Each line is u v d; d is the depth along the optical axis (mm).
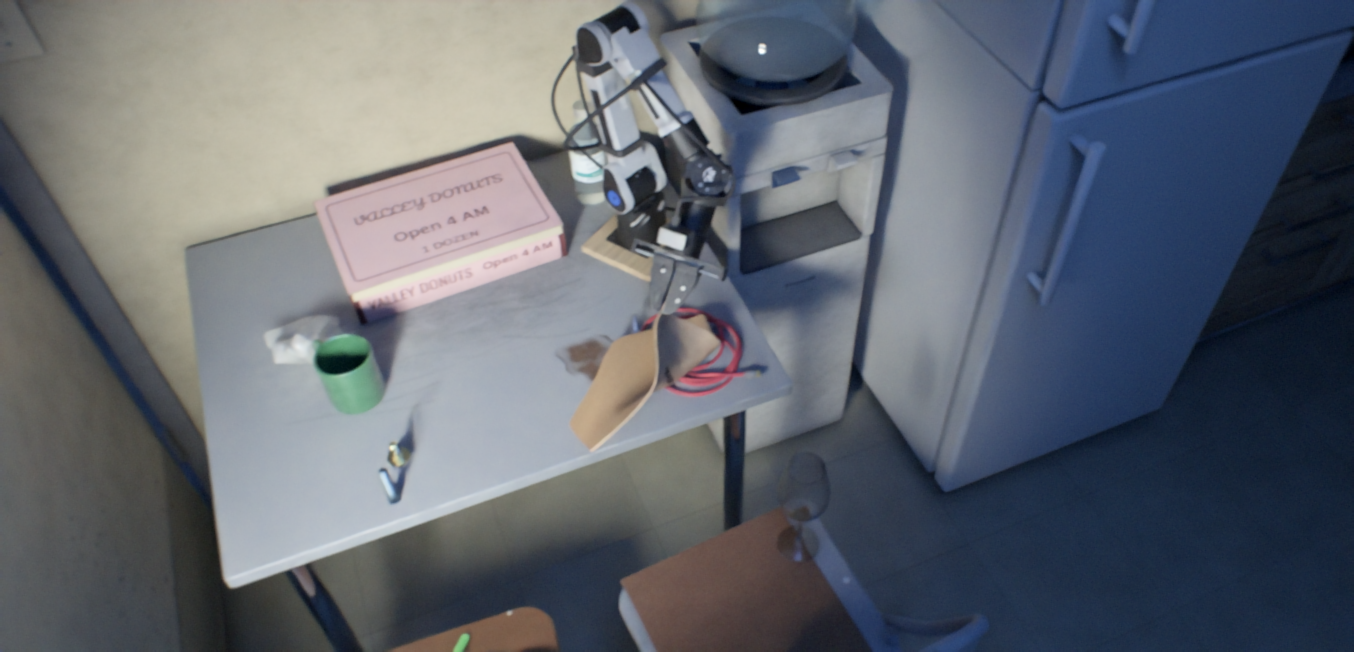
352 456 1515
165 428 2063
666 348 1539
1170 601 2146
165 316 1907
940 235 1940
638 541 2235
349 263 1682
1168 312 2103
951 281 1954
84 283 1776
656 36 1922
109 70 1557
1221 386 2537
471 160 1863
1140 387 2303
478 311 1713
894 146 2004
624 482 2337
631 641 2081
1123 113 1574
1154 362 2242
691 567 1690
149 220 1758
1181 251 1948
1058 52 1469
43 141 1589
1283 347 2624
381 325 1691
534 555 2211
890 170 2049
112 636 1495
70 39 1503
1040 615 2124
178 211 1769
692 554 1706
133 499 1784
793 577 1679
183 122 1663
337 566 2190
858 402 2496
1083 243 1786
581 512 2283
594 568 2190
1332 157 2142
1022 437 2234
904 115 1932
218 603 2096
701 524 2264
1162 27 1471
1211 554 2221
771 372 1628
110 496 1675
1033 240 1716
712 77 1759
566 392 1598
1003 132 1652
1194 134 1693
